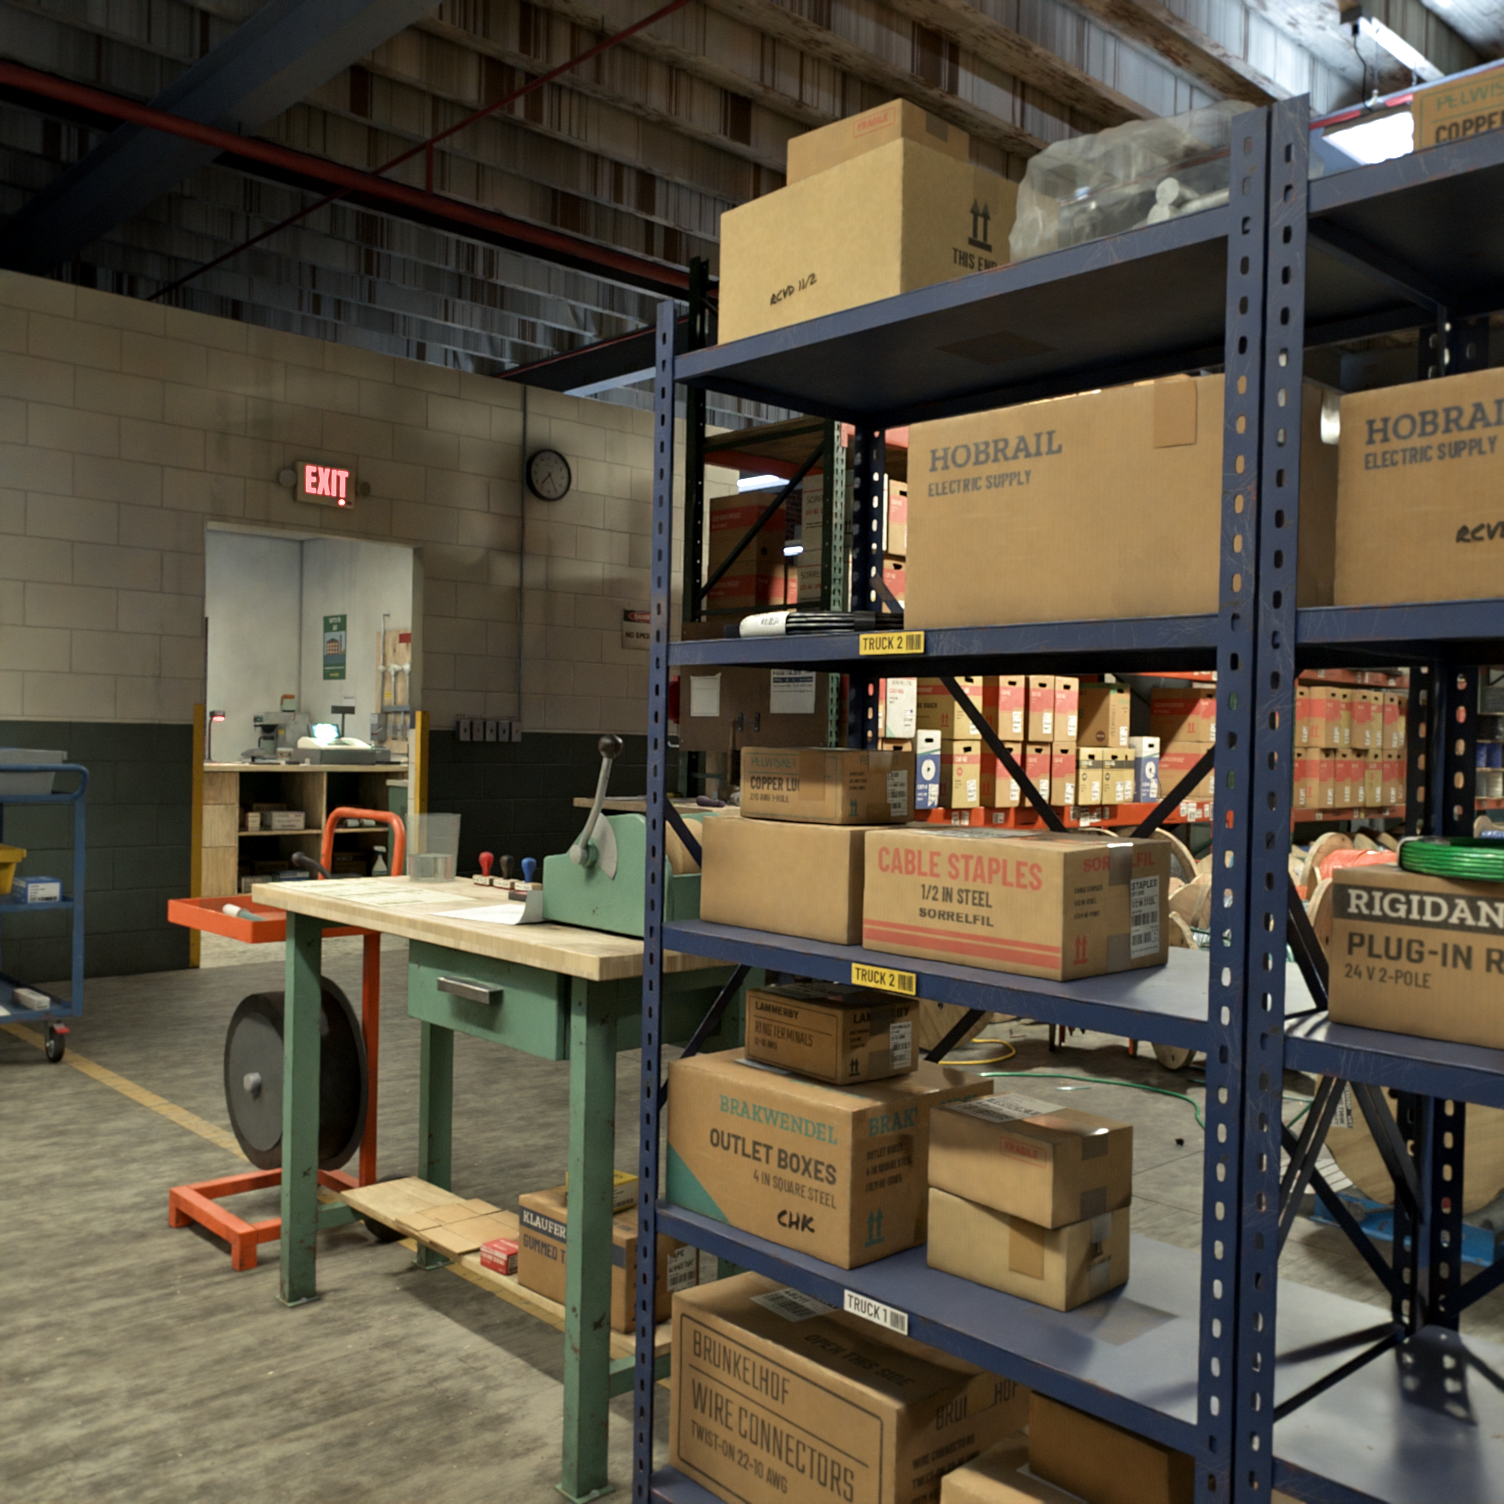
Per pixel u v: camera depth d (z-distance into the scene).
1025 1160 1.699
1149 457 1.518
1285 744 1.347
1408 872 1.380
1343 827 12.642
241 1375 2.628
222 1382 2.598
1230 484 1.389
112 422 6.709
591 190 8.777
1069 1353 1.573
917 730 7.030
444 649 7.946
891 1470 1.754
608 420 8.675
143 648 6.833
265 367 7.206
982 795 7.508
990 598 1.661
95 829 6.705
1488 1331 2.953
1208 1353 1.401
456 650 7.998
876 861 1.817
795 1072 1.993
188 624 6.976
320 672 13.482
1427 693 1.655
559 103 7.868
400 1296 3.011
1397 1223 1.710
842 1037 1.920
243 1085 3.411
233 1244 3.154
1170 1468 1.552
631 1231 2.398
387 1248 3.289
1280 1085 1.348
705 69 7.643
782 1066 2.009
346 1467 2.308
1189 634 1.424
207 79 7.285
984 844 1.692
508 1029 2.348
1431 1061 1.251
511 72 7.654
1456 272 1.576
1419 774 1.694
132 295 11.076
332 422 7.459
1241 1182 1.385
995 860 1.681
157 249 10.001
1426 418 1.291
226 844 9.097
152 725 6.871
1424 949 1.341
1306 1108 3.937
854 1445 1.803
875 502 6.799
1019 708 7.548
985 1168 1.749
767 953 1.865
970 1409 1.835
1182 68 7.514
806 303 1.874
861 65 7.559
